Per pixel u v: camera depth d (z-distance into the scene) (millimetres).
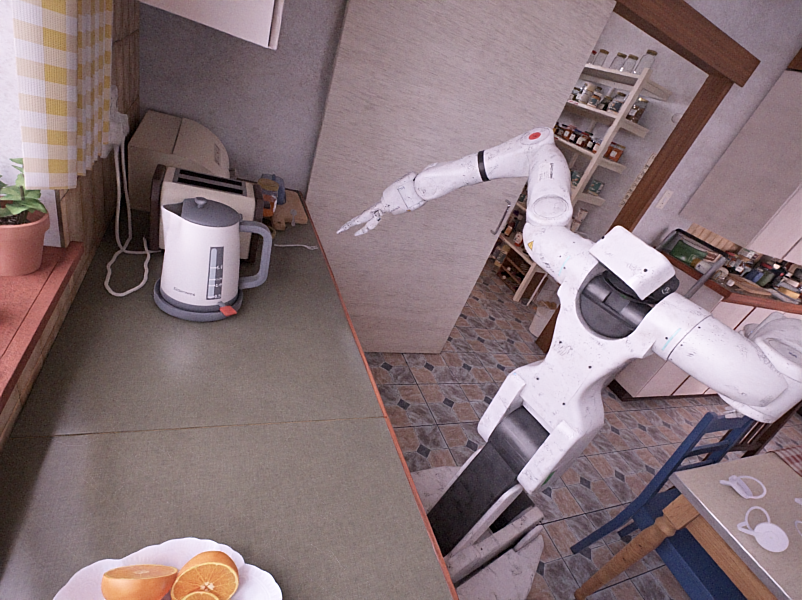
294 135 1620
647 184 2567
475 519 1001
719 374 599
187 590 459
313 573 554
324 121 1580
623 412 2886
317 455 708
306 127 1617
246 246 1096
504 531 1212
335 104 1557
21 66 421
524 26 1621
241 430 698
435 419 2178
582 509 2008
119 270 931
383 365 2403
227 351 838
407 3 1439
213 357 812
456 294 2405
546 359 846
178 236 799
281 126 1584
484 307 3527
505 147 1027
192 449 640
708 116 2300
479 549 1115
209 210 823
